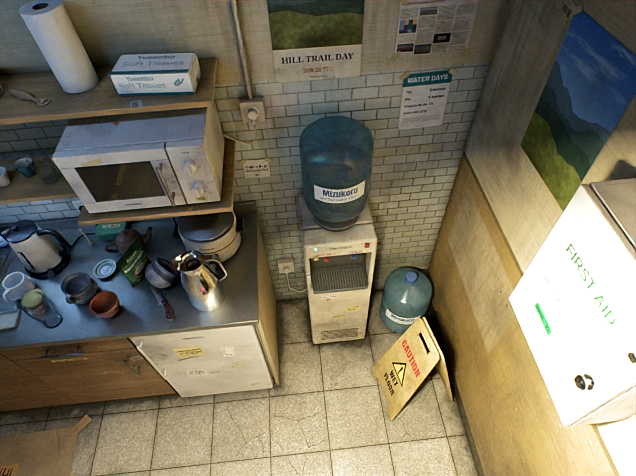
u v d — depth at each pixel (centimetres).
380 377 224.1
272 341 214.0
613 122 94.2
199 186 131.6
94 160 122.1
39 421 222.3
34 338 159.0
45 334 159.9
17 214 184.4
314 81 148.4
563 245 92.8
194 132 124.8
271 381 219.0
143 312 164.5
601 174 99.8
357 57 142.7
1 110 122.4
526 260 137.8
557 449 129.9
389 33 137.4
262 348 193.3
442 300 229.4
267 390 228.9
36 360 175.2
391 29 136.5
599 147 99.3
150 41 132.0
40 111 121.4
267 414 221.1
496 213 155.9
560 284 95.3
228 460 207.9
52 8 110.7
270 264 232.6
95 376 193.6
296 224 208.2
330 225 173.1
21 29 125.3
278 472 203.9
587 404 89.6
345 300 206.5
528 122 128.7
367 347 242.5
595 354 85.5
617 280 77.5
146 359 185.9
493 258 162.0
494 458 179.1
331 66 144.4
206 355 185.0
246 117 152.9
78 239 189.0
